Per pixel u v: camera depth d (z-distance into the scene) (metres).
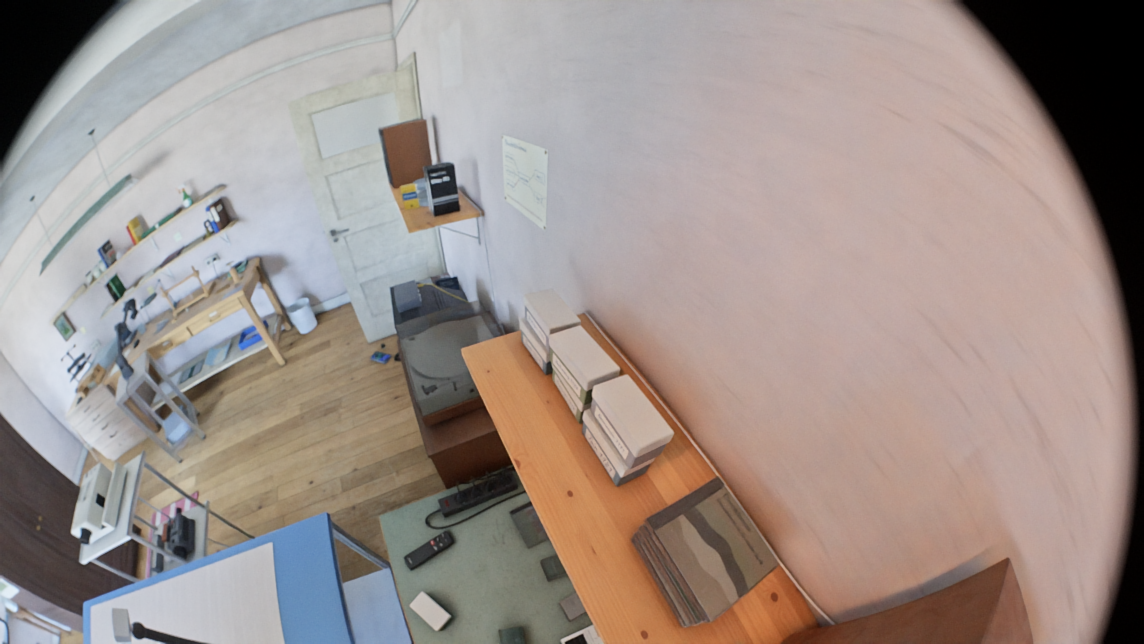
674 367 0.546
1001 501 0.113
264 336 2.338
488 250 1.279
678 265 0.444
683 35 0.216
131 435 1.976
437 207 1.104
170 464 1.996
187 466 1.997
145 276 1.565
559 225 0.706
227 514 1.799
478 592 0.977
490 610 0.947
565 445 0.547
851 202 0.187
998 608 0.068
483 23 0.522
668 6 0.195
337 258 2.051
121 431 1.863
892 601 0.243
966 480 0.152
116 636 0.162
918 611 0.158
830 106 0.147
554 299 0.588
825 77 0.130
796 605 0.386
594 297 0.699
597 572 0.433
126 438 1.946
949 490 0.172
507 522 1.111
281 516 1.829
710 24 0.179
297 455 2.094
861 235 0.194
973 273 0.105
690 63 0.239
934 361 0.168
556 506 0.488
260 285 2.507
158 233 1.493
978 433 0.135
